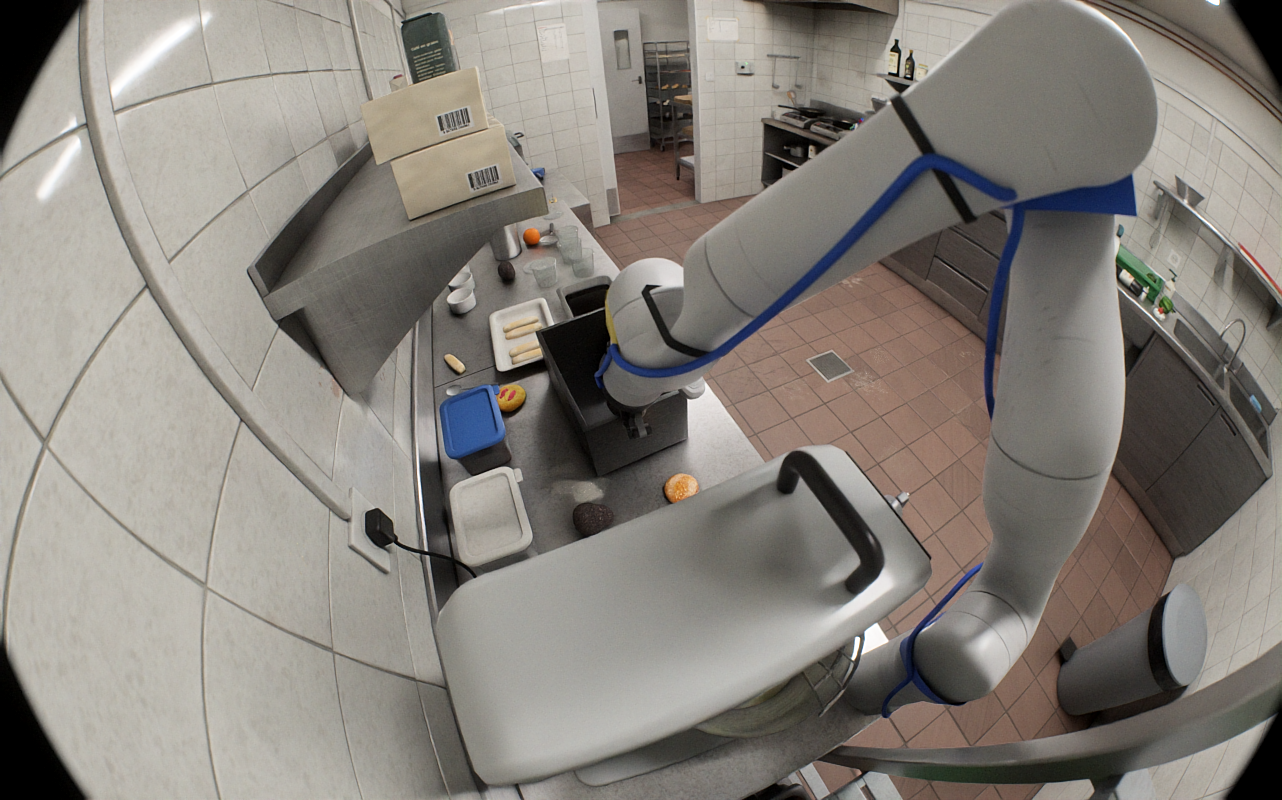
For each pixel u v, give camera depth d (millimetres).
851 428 1910
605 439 705
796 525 252
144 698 58
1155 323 1031
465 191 399
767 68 2996
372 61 940
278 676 185
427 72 504
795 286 211
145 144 117
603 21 3857
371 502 481
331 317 429
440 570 592
